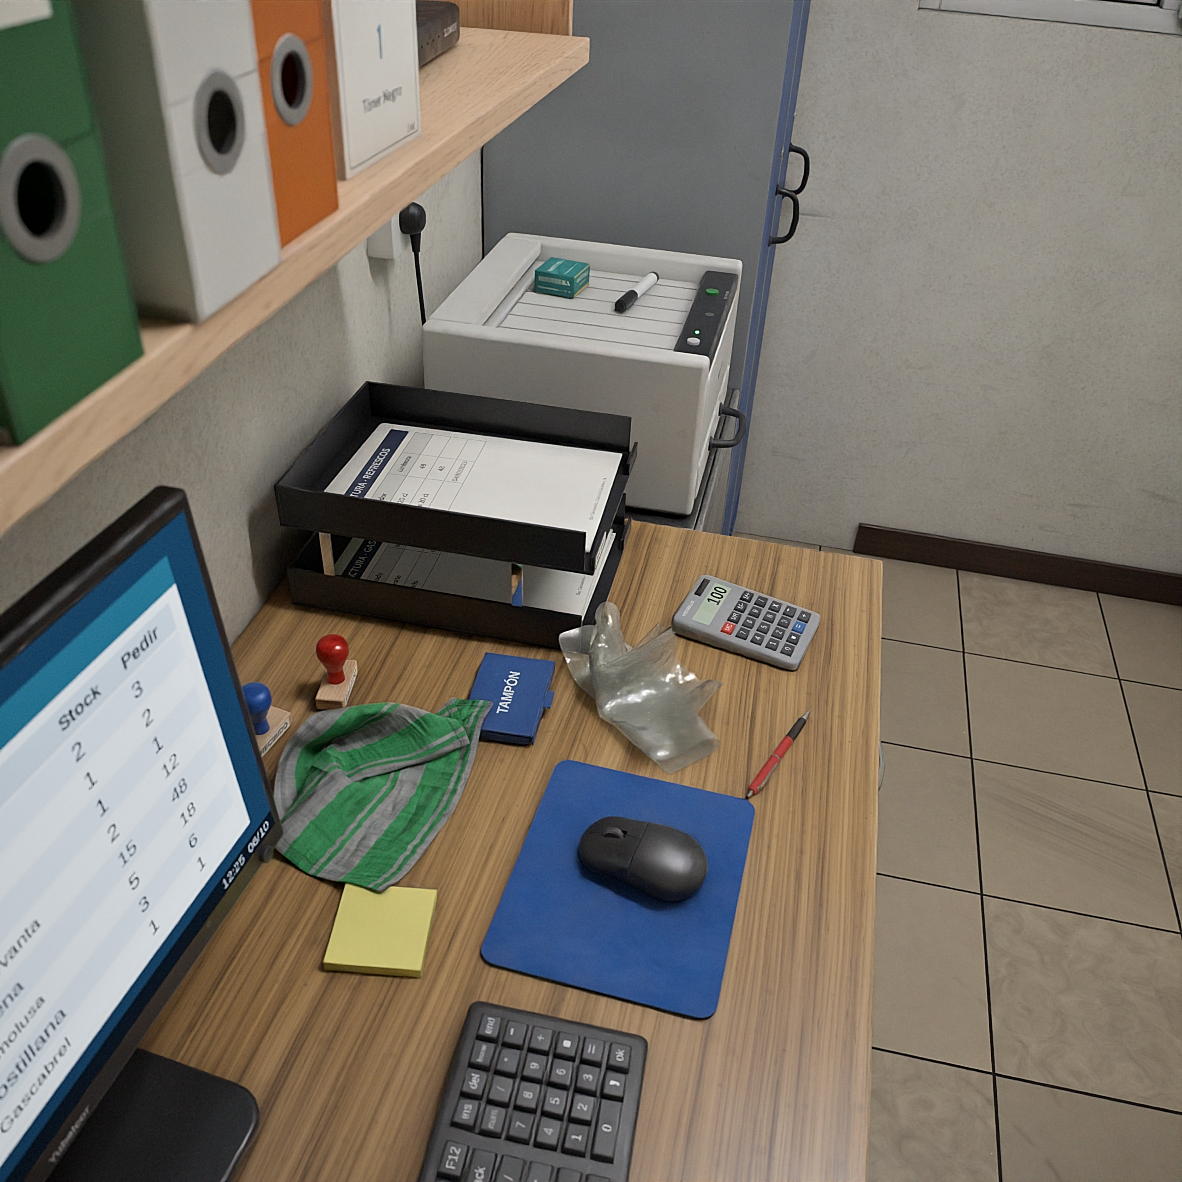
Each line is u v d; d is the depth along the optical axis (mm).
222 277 438
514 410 1267
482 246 1748
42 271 339
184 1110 712
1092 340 2208
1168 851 1903
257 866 769
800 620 1177
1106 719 2181
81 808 576
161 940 666
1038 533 2496
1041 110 1980
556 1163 695
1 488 336
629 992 812
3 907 530
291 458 1200
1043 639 2386
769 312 2333
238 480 1090
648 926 861
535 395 1364
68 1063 595
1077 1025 1618
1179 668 2323
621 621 1184
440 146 662
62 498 822
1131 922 1776
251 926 848
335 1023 785
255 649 1119
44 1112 581
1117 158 1997
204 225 418
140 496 925
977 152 2049
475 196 1669
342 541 1278
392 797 963
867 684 1117
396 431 1279
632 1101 734
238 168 435
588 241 1697
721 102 1530
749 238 1636
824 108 2066
